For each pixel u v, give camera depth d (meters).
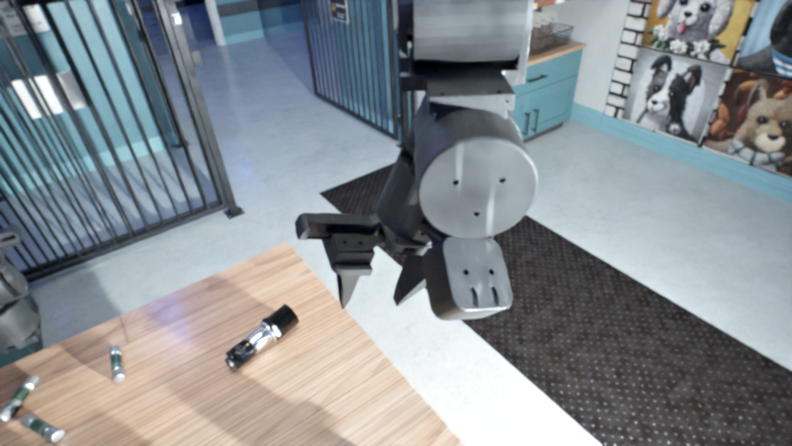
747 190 2.467
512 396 1.529
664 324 1.747
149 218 2.444
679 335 1.703
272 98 3.787
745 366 1.586
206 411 0.508
